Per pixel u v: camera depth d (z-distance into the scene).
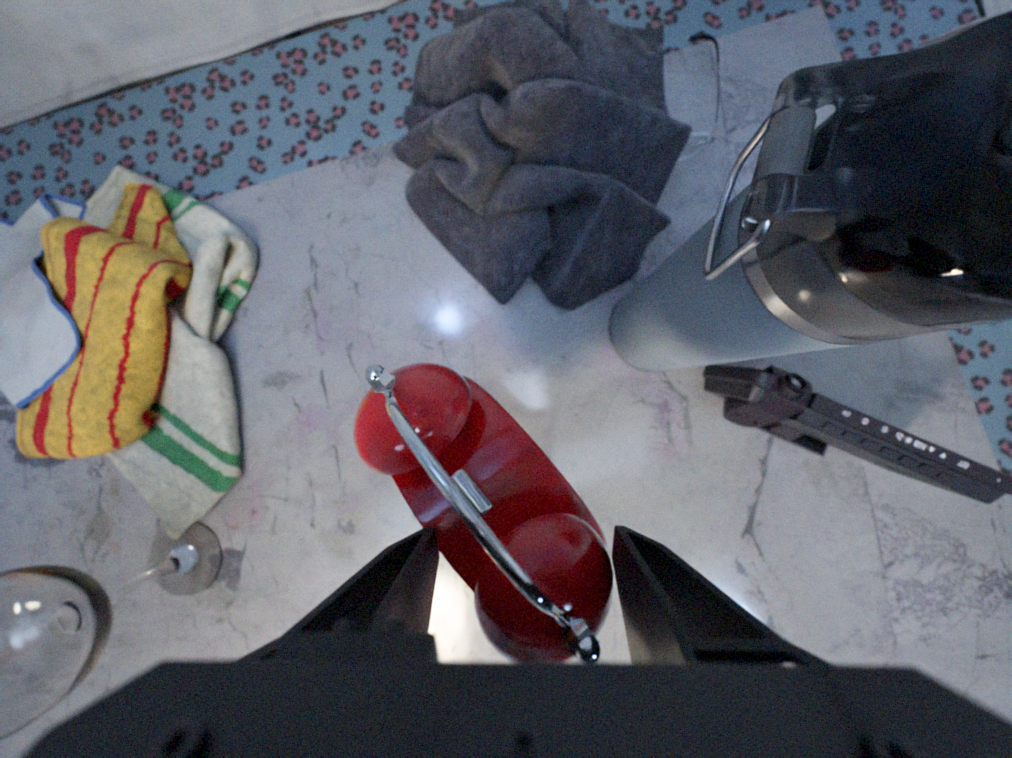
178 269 0.301
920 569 0.314
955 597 0.312
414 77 0.339
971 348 0.323
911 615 0.312
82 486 0.335
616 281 0.326
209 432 0.317
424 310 0.336
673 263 0.191
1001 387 0.321
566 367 0.330
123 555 0.331
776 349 0.151
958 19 0.339
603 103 0.268
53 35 0.305
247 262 0.327
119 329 0.288
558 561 0.098
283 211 0.344
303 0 0.333
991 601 0.311
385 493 0.328
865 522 0.317
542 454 0.124
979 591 0.312
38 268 0.305
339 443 0.331
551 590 0.095
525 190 0.301
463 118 0.279
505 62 0.289
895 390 0.322
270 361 0.337
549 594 0.094
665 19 0.346
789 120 0.098
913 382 0.322
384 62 0.350
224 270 0.327
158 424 0.327
